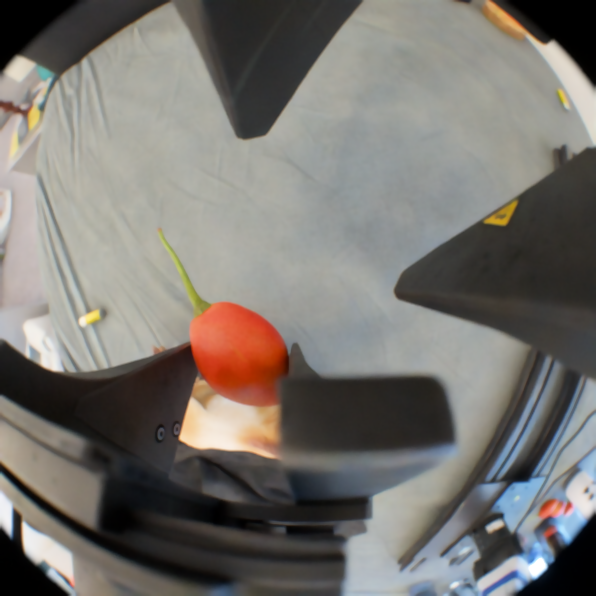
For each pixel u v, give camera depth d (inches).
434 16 9.14
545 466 10.11
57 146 12.84
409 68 10.31
